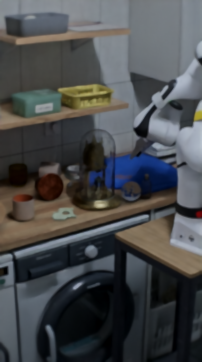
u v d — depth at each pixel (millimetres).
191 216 2175
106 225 2433
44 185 2500
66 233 2316
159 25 2692
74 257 2360
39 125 2762
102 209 2431
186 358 2164
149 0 2708
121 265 2325
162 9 2652
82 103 2512
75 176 2741
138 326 2698
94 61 2822
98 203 2439
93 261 2426
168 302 3193
